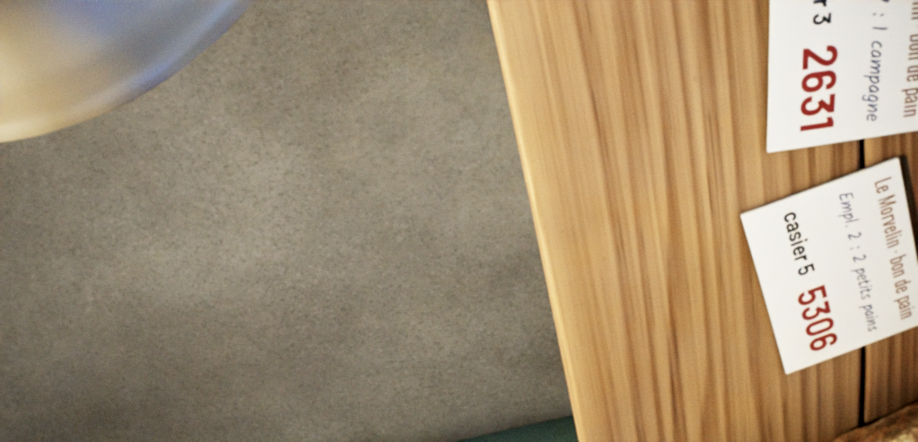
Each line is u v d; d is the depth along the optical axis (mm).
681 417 636
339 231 1677
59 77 140
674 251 573
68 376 1774
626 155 540
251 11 1481
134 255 1665
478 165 1640
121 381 1789
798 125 537
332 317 1760
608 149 538
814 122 537
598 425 632
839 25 510
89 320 1720
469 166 1640
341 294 1738
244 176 1613
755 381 627
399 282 1737
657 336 602
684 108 530
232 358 1785
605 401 623
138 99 1532
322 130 1586
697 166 547
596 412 627
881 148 552
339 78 1546
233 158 1596
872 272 590
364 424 1884
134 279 1688
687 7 502
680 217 562
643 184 550
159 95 1532
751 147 545
